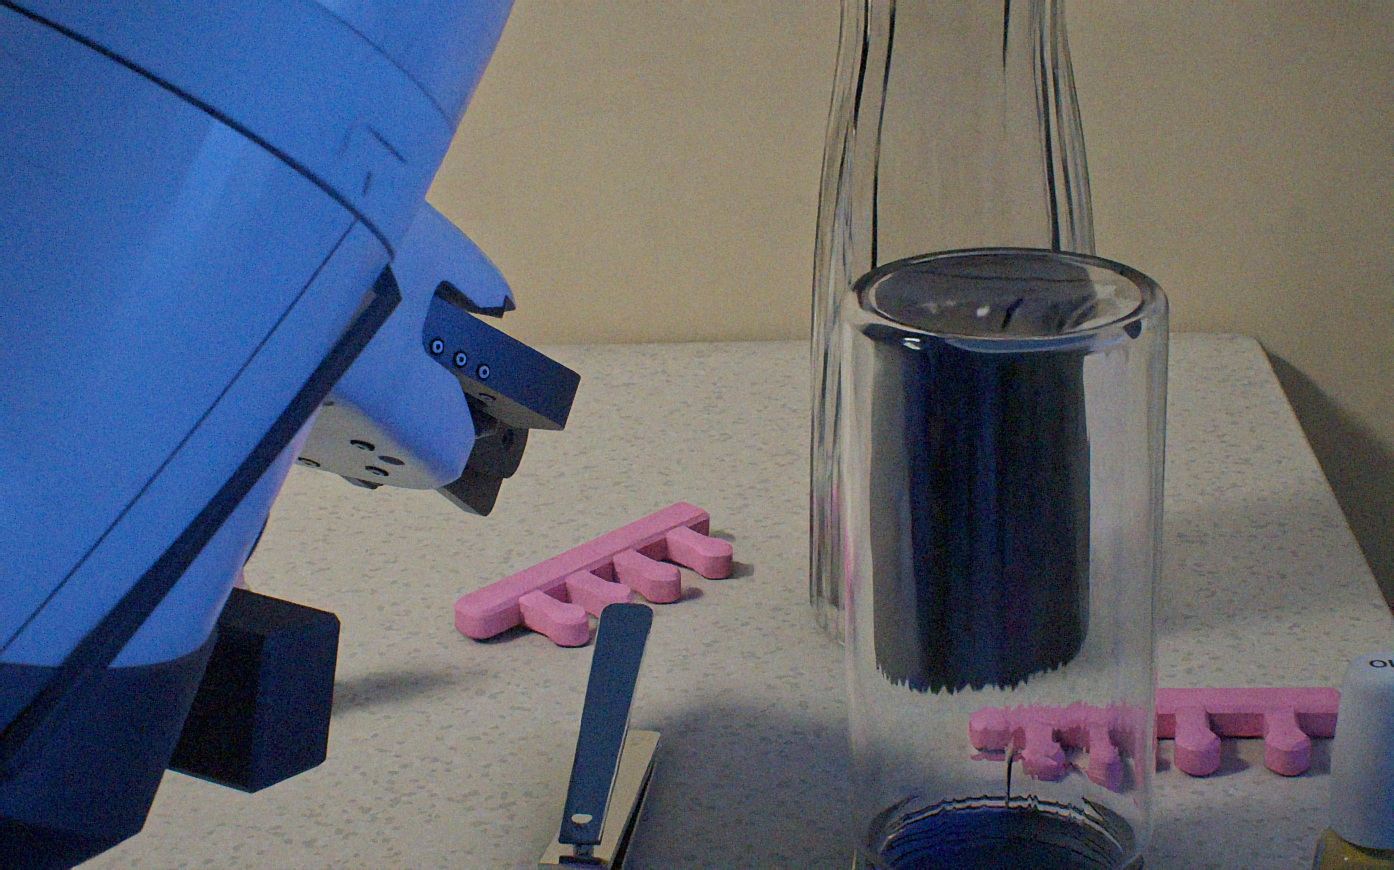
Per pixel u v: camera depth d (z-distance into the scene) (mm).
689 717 759
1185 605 815
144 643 382
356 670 791
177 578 380
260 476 390
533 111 1015
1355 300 1032
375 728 758
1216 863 679
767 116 1014
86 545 369
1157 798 709
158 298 370
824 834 698
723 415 968
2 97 362
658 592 824
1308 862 678
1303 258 1028
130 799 389
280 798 723
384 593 839
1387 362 1040
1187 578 832
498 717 762
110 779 382
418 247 580
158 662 387
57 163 363
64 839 378
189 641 394
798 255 1031
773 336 1042
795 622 812
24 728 363
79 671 368
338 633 554
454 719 761
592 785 680
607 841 676
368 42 384
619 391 993
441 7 393
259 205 377
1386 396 1044
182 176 369
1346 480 1056
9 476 361
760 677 780
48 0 365
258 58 373
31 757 364
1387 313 1034
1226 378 987
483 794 722
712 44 1006
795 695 769
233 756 538
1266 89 1007
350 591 841
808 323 1040
